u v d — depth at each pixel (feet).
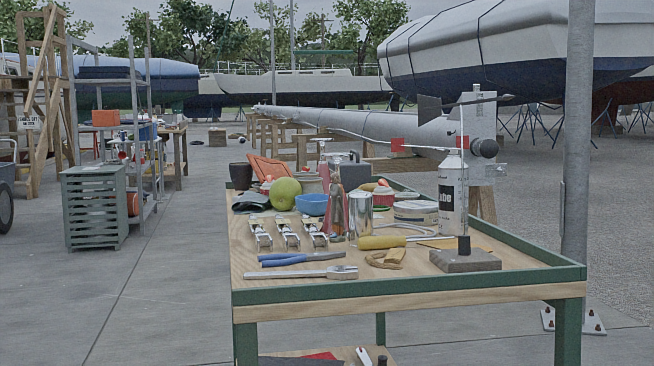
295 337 9.849
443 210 4.459
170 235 17.664
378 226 4.793
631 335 9.707
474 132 9.171
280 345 9.541
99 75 17.199
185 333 10.127
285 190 5.459
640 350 9.140
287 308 3.077
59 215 21.280
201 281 13.046
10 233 18.448
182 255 15.311
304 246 4.252
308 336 9.879
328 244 4.296
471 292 3.237
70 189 15.591
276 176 6.797
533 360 8.840
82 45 18.298
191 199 24.191
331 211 4.361
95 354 9.374
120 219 16.183
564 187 9.871
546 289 3.309
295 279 3.470
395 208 4.932
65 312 11.304
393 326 10.239
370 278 3.460
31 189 25.225
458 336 9.763
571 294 3.338
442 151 9.869
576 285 3.336
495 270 3.280
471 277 3.227
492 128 9.211
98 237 15.851
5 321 10.919
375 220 5.116
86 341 9.896
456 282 3.216
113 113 17.240
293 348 9.415
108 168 16.306
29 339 10.049
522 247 3.969
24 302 11.942
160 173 23.308
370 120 14.856
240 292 3.026
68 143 33.256
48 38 28.248
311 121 24.481
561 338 3.408
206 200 23.866
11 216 18.670
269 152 45.882
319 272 3.481
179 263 14.553
